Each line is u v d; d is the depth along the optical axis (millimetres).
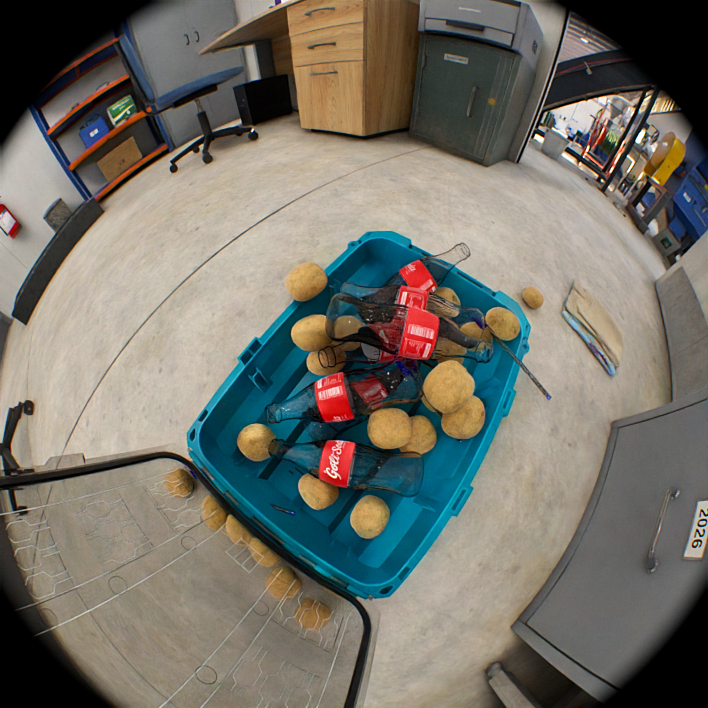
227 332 371
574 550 203
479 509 269
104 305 422
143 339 373
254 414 277
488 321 274
